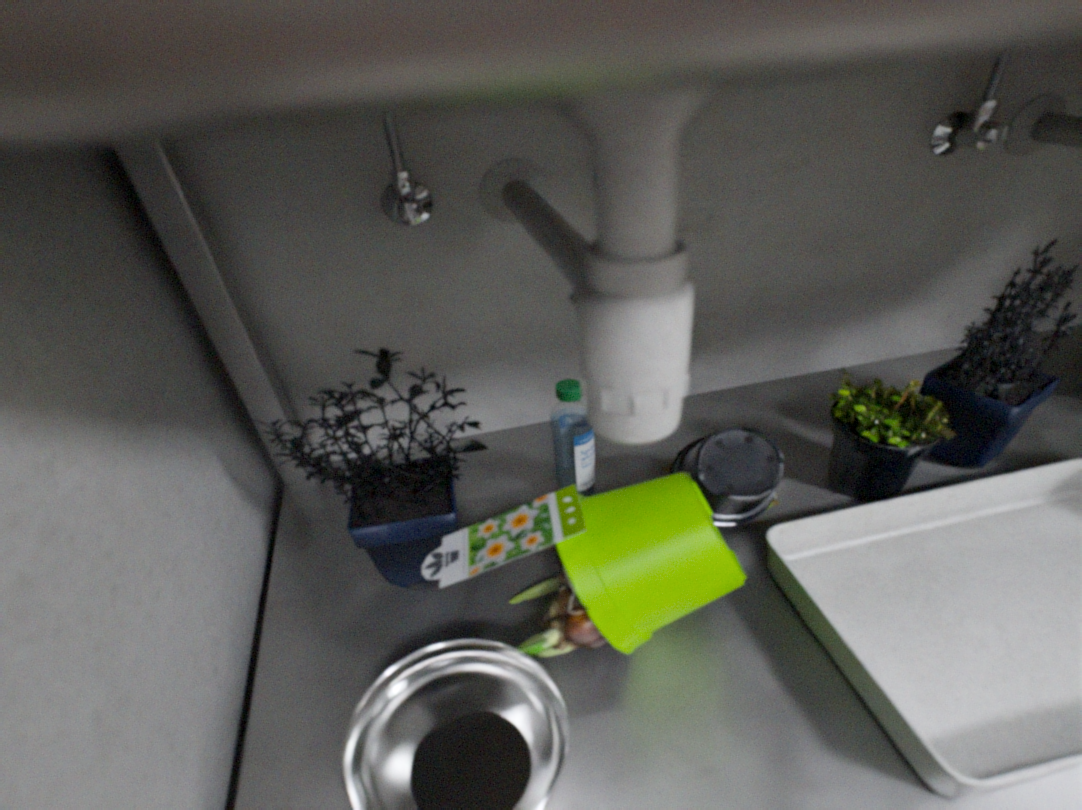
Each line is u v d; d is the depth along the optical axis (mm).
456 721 474
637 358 339
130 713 366
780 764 432
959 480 657
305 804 432
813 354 878
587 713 473
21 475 322
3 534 301
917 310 869
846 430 602
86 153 469
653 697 480
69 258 413
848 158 696
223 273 575
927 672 479
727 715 464
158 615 420
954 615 519
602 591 436
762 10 102
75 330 401
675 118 266
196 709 441
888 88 655
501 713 476
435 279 680
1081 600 523
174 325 558
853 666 460
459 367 760
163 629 422
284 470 724
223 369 659
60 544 339
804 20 106
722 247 734
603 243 318
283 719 487
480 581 590
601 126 273
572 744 454
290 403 739
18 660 292
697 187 679
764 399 811
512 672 471
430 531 531
